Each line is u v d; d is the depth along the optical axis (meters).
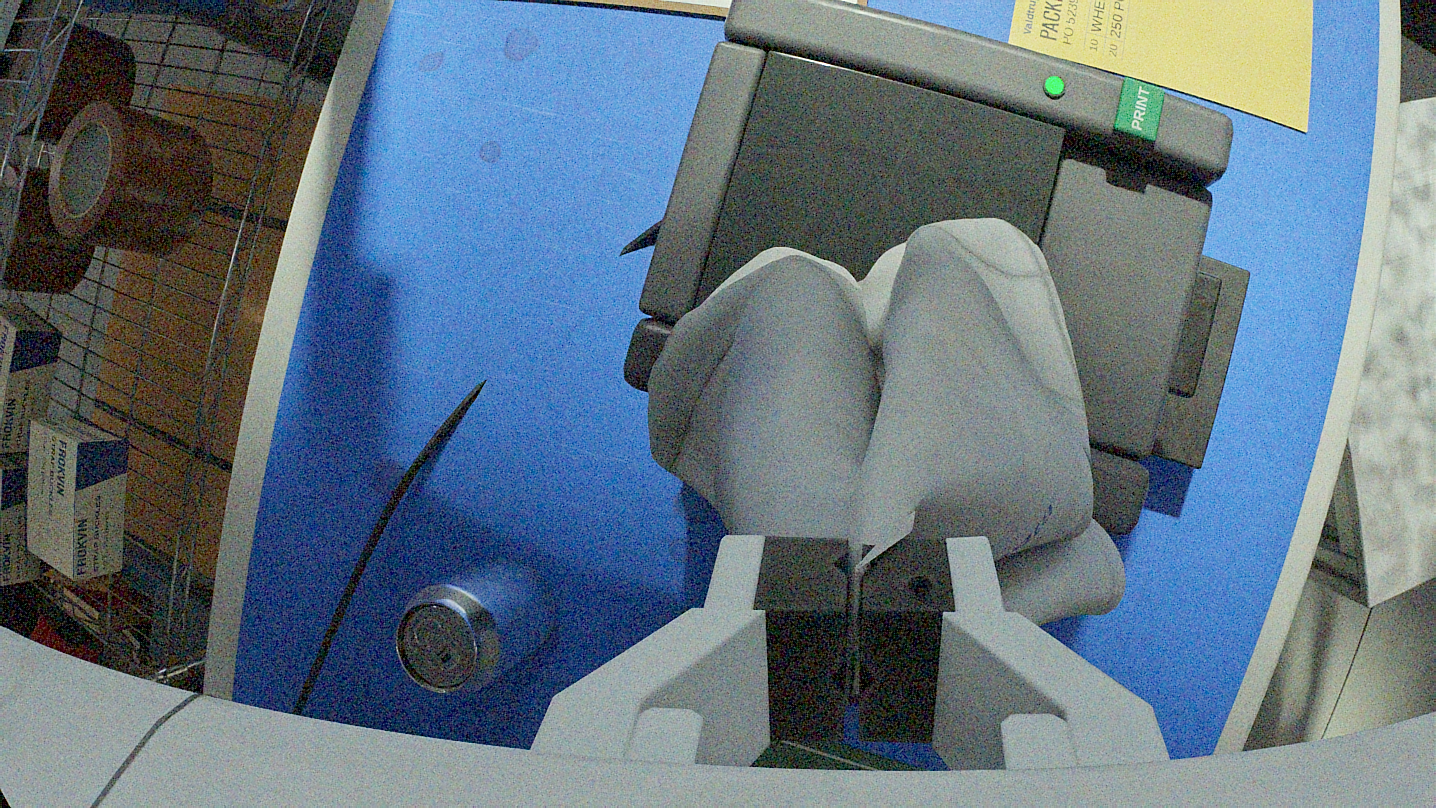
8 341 0.864
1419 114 0.607
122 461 0.913
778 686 0.096
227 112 1.152
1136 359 0.400
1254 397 0.528
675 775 0.060
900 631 0.092
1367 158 0.511
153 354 1.172
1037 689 0.077
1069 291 0.406
